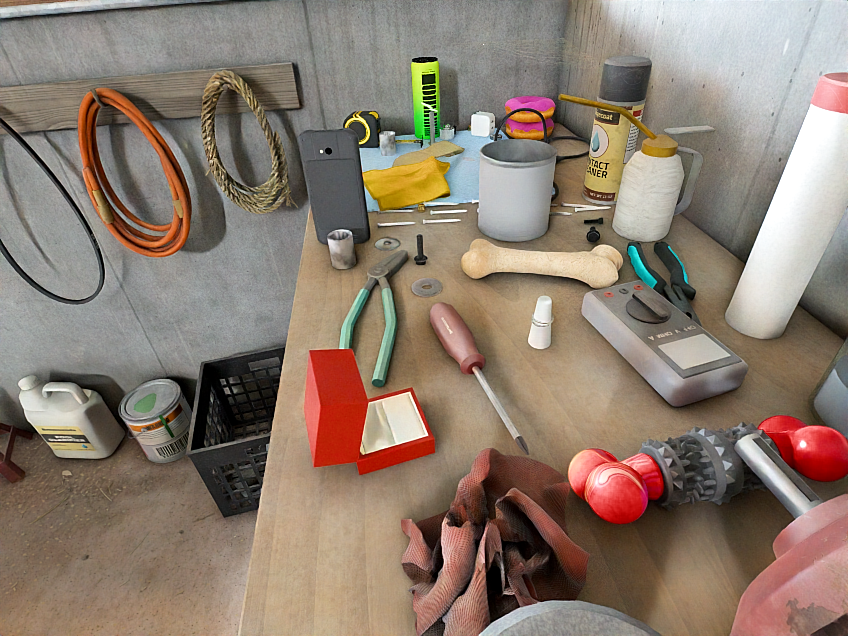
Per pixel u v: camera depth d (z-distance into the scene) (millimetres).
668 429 385
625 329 443
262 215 1196
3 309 1255
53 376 1407
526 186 603
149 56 961
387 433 373
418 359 467
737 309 475
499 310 526
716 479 303
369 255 638
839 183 372
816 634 169
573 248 630
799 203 393
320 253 648
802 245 407
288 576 304
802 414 391
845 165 363
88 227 1097
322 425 318
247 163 1115
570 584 283
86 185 1002
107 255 1204
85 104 927
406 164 903
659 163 580
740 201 587
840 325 471
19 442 1502
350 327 497
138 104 993
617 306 467
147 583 1134
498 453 355
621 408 405
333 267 617
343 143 582
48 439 1383
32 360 1363
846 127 350
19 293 1234
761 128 541
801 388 414
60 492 1345
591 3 901
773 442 316
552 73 1084
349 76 1034
